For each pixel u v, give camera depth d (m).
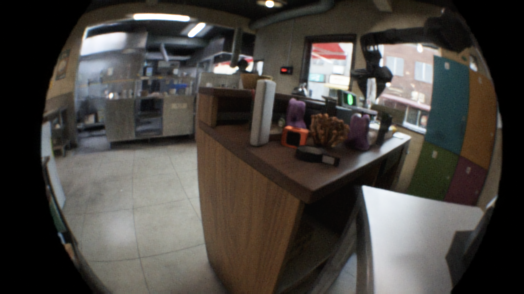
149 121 4.286
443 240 0.147
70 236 0.265
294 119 0.664
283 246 0.343
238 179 0.457
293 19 2.781
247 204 0.436
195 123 3.183
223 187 0.540
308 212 0.953
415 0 1.072
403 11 1.310
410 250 0.151
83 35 1.157
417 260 0.130
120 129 2.257
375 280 0.120
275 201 0.349
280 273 0.374
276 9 2.822
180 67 6.579
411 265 0.126
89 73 2.516
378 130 0.677
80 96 2.479
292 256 0.626
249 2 2.566
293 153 0.432
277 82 3.339
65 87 1.269
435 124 1.096
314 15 2.434
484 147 0.624
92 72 2.586
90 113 2.922
